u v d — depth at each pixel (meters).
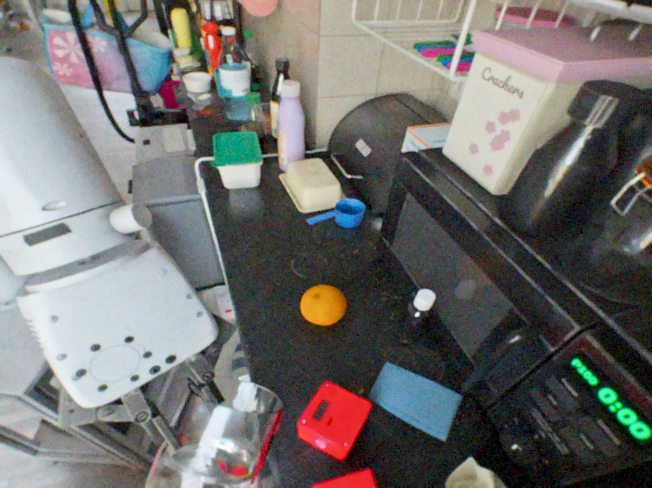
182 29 1.551
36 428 1.234
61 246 0.213
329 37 0.821
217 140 0.884
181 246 1.472
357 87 0.934
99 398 0.243
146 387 1.216
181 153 1.640
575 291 0.359
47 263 0.213
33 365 0.656
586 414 0.340
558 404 0.370
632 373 0.295
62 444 1.078
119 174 2.397
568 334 0.339
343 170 0.869
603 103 0.314
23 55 4.043
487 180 0.475
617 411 0.309
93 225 0.222
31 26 4.934
